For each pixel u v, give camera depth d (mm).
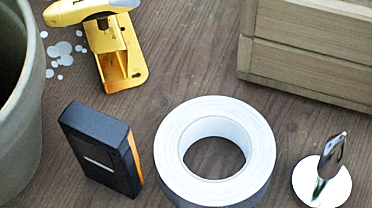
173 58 733
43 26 767
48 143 680
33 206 642
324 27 560
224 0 777
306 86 660
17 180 597
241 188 592
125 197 643
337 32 560
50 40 755
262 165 604
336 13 537
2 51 620
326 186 604
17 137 489
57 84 721
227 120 634
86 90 715
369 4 724
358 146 663
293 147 666
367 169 649
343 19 541
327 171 570
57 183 655
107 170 591
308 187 619
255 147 614
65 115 537
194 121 632
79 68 731
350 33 554
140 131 684
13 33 577
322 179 590
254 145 615
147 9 774
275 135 674
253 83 710
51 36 758
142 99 705
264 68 658
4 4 560
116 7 597
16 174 579
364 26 539
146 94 708
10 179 574
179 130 628
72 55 742
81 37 755
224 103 642
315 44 588
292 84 670
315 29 567
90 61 736
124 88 710
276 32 593
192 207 602
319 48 591
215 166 658
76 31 761
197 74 720
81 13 588
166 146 619
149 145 674
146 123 689
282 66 642
